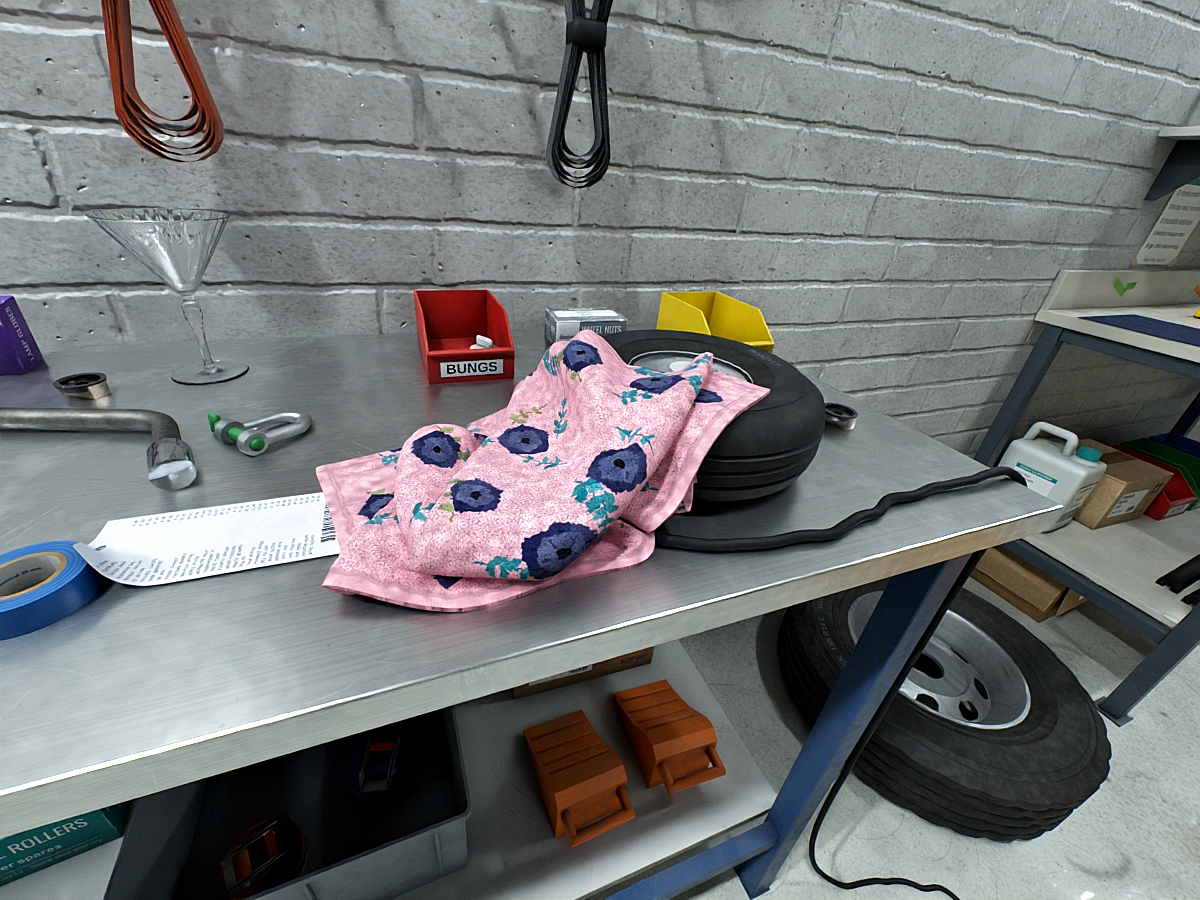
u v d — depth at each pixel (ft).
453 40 1.988
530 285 2.580
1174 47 3.372
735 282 3.023
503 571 0.970
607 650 1.000
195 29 1.723
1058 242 3.925
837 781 2.486
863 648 1.959
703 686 3.307
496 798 2.640
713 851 2.514
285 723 0.782
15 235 1.810
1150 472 4.750
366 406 1.727
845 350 3.653
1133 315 4.252
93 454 1.358
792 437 1.268
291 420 1.569
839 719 2.116
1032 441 4.753
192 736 0.742
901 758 3.210
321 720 0.807
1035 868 3.144
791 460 1.292
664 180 2.565
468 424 1.530
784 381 1.472
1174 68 3.466
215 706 0.784
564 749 2.745
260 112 1.886
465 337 2.413
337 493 1.260
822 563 1.184
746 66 2.437
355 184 2.102
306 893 1.932
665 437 1.116
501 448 1.244
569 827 2.329
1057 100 3.232
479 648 0.911
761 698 4.037
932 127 2.990
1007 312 4.125
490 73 2.083
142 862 1.976
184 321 2.120
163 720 0.759
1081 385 5.165
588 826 2.347
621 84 2.279
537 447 1.269
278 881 2.188
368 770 2.541
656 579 1.097
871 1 2.501
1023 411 4.547
